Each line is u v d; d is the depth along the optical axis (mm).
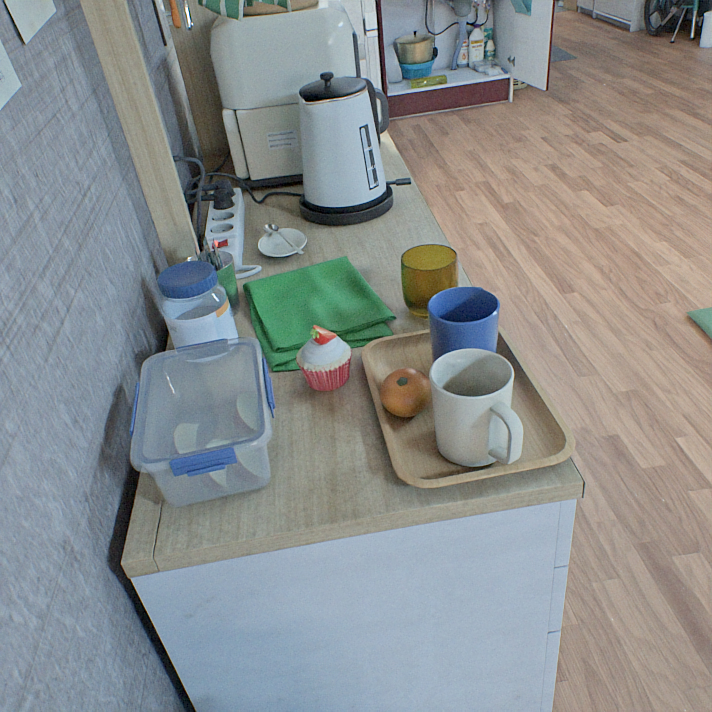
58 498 556
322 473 681
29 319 557
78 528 586
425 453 687
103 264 768
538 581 733
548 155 3686
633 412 1932
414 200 1242
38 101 663
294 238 1137
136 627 691
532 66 4189
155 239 1039
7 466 484
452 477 638
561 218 3026
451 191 3421
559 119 4164
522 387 756
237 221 1144
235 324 941
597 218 2986
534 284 2577
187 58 1447
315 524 628
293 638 732
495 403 611
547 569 722
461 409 614
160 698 733
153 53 1292
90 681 567
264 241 1128
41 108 667
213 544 621
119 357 769
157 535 638
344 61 1239
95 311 715
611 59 5174
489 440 639
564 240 2849
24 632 474
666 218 2913
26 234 580
